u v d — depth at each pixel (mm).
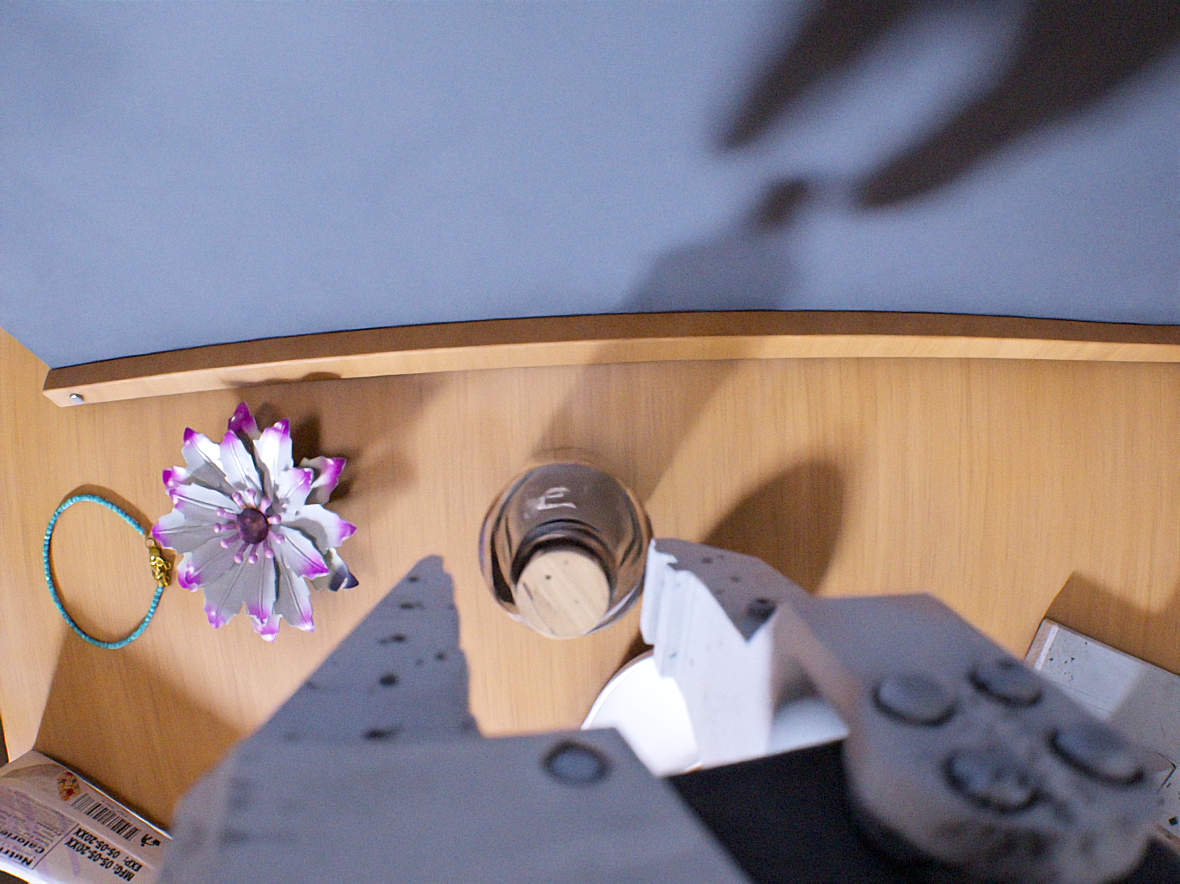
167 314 174
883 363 209
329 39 103
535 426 209
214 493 192
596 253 168
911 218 155
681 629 100
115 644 211
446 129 128
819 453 211
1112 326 193
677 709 211
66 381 188
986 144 129
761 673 65
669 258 171
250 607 192
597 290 182
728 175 144
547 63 115
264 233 150
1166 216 145
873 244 165
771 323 191
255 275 164
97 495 209
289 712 53
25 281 149
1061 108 116
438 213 151
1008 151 130
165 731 215
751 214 156
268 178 134
